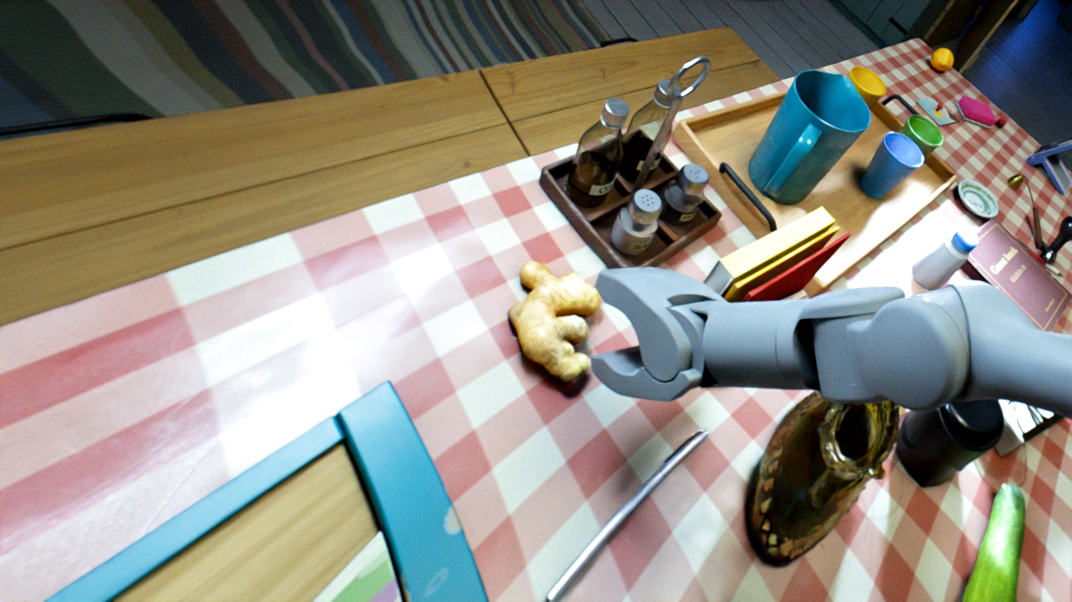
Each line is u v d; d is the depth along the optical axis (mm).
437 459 357
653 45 1396
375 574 320
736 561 395
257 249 398
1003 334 258
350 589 316
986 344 257
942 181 1084
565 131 1007
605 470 395
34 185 604
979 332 263
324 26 1266
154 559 310
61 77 1018
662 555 376
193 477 331
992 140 1366
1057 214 1241
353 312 391
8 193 596
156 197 614
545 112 1010
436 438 363
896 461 541
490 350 414
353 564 320
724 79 1464
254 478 328
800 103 724
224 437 340
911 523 489
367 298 399
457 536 336
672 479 414
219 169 646
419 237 448
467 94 913
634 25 2134
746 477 447
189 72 1075
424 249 443
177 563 314
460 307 425
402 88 834
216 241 600
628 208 552
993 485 571
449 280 436
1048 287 950
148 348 356
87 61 1046
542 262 492
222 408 346
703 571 382
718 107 895
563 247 535
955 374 249
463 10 1593
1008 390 240
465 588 327
